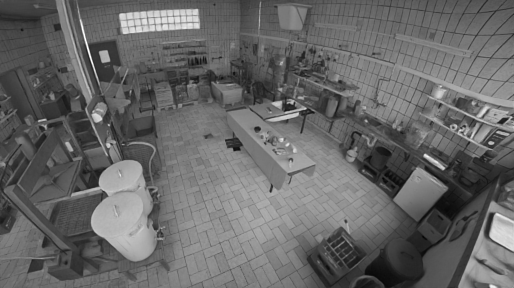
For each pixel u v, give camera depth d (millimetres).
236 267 2068
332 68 4019
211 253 2212
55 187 1516
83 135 2854
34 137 3336
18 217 2301
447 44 1884
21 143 1241
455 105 1902
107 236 1323
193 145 4184
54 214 1898
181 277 1950
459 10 1650
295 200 2912
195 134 4574
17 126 3315
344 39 3534
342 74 3814
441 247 1464
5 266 1688
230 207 2813
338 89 3954
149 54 6687
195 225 2545
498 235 963
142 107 5967
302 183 3222
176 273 1986
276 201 2903
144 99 6565
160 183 3206
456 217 1790
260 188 3139
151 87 7117
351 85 3458
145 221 1648
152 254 1804
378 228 2386
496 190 1299
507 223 1033
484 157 1548
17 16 3438
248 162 3706
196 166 3598
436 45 2005
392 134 2957
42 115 4428
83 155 2623
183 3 6248
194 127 4861
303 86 5031
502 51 1455
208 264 2094
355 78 3547
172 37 6730
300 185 3181
